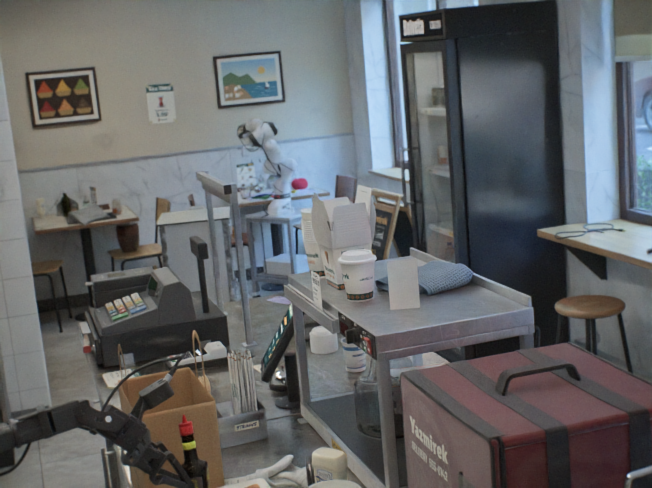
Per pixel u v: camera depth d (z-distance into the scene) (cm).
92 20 755.4
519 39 505.2
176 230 600.3
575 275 529.9
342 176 807.3
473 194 510.8
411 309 208.9
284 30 802.3
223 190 315.3
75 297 783.0
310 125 821.4
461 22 494.0
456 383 183.8
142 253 739.2
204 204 804.2
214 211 628.8
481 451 159.4
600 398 170.4
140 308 318.4
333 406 250.7
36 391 527.1
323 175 831.7
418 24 521.7
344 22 816.7
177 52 778.7
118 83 768.5
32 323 521.0
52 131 758.9
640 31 474.2
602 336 513.1
